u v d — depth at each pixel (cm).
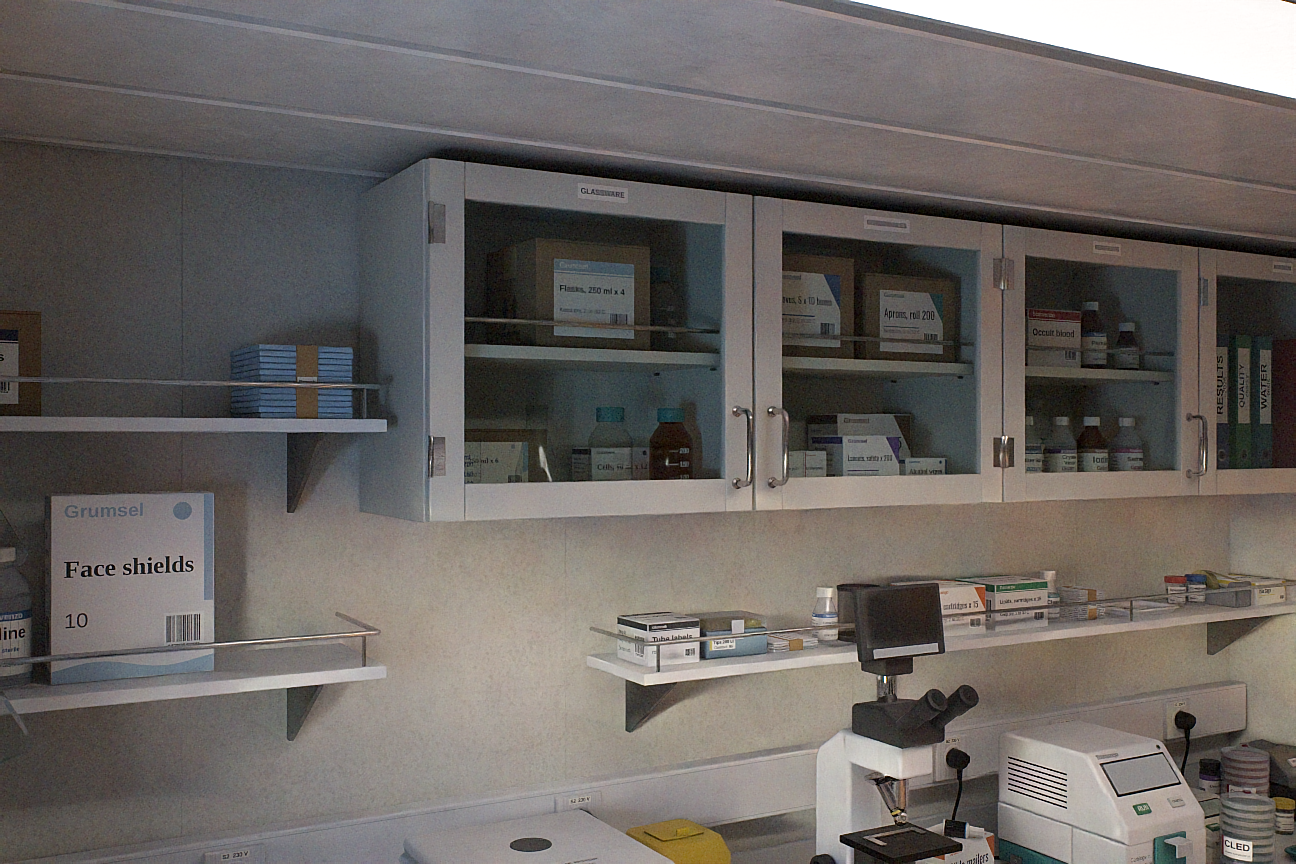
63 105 151.5
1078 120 158.5
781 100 149.1
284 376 168.6
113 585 162.2
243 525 185.5
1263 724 291.2
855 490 202.1
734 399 190.5
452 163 168.0
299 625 189.6
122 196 177.3
